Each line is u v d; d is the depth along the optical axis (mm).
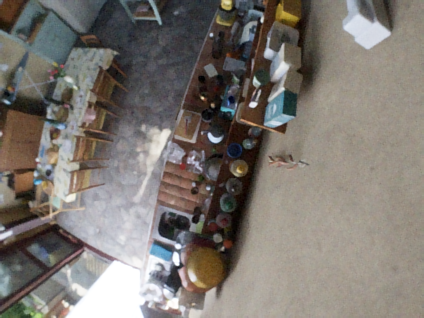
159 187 1451
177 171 1454
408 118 126
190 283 678
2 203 1733
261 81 520
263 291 353
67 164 1617
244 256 593
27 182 2168
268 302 306
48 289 2009
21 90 1821
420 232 85
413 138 117
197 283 644
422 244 79
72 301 2298
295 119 517
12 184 1857
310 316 175
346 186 230
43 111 2405
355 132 234
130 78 2408
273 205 514
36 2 1377
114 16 2448
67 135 1626
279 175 540
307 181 363
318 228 267
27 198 2355
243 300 430
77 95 1620
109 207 2360
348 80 265
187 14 2440
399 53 135
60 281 2312
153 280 1353
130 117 2393
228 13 1303
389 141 156
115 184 2369
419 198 97
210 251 753
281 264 338
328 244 223
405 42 121
